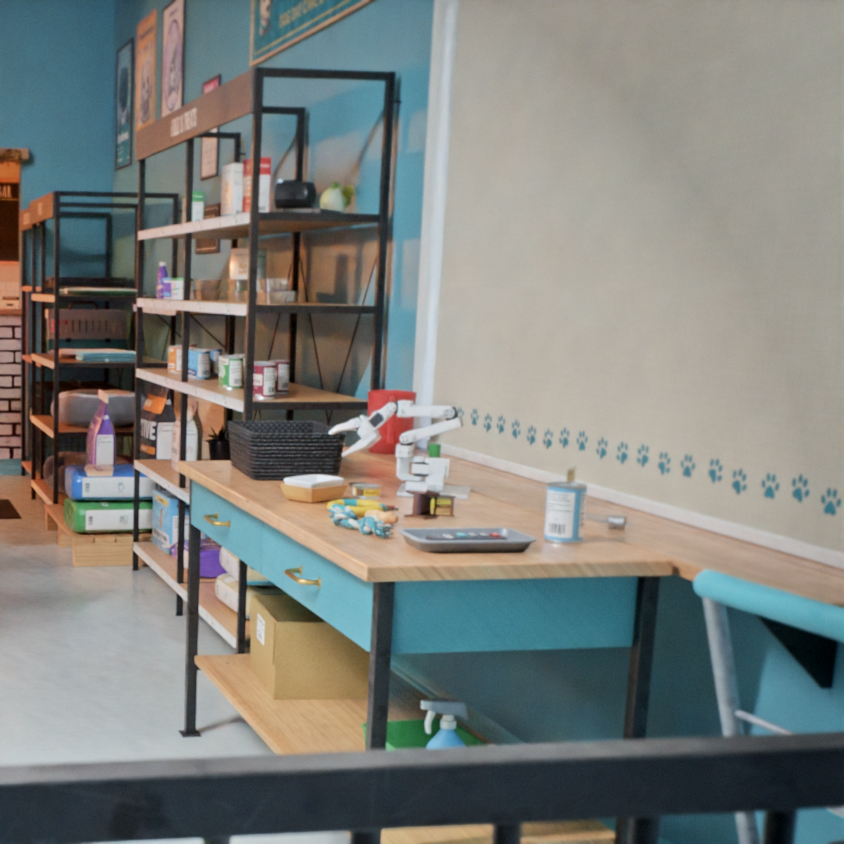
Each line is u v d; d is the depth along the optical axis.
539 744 0.673
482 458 4.080
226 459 6.121
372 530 2.864
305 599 3.027
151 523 6.780
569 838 2.797
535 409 3.778
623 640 2.717
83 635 5.382
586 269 3.509
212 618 5.123
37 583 6.310
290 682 3.702
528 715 3.744
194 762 0.641
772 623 2.523
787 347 2.756
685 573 2.654
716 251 2.980
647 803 0.664
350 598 2.747
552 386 3.683
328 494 3.319
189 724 4.189
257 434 3.637
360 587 2.690
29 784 0.614
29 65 9.392
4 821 0.616
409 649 2.652
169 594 6.116
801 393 2.718
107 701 4.532
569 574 2.633
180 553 5.664
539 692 3.681
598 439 3.460
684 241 3.093
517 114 3.861
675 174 3.126
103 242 9.694
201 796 0.628
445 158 4.348
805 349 2.705
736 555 2.731
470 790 0.648
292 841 3.405
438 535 2.762
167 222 7.951
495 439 4.020
